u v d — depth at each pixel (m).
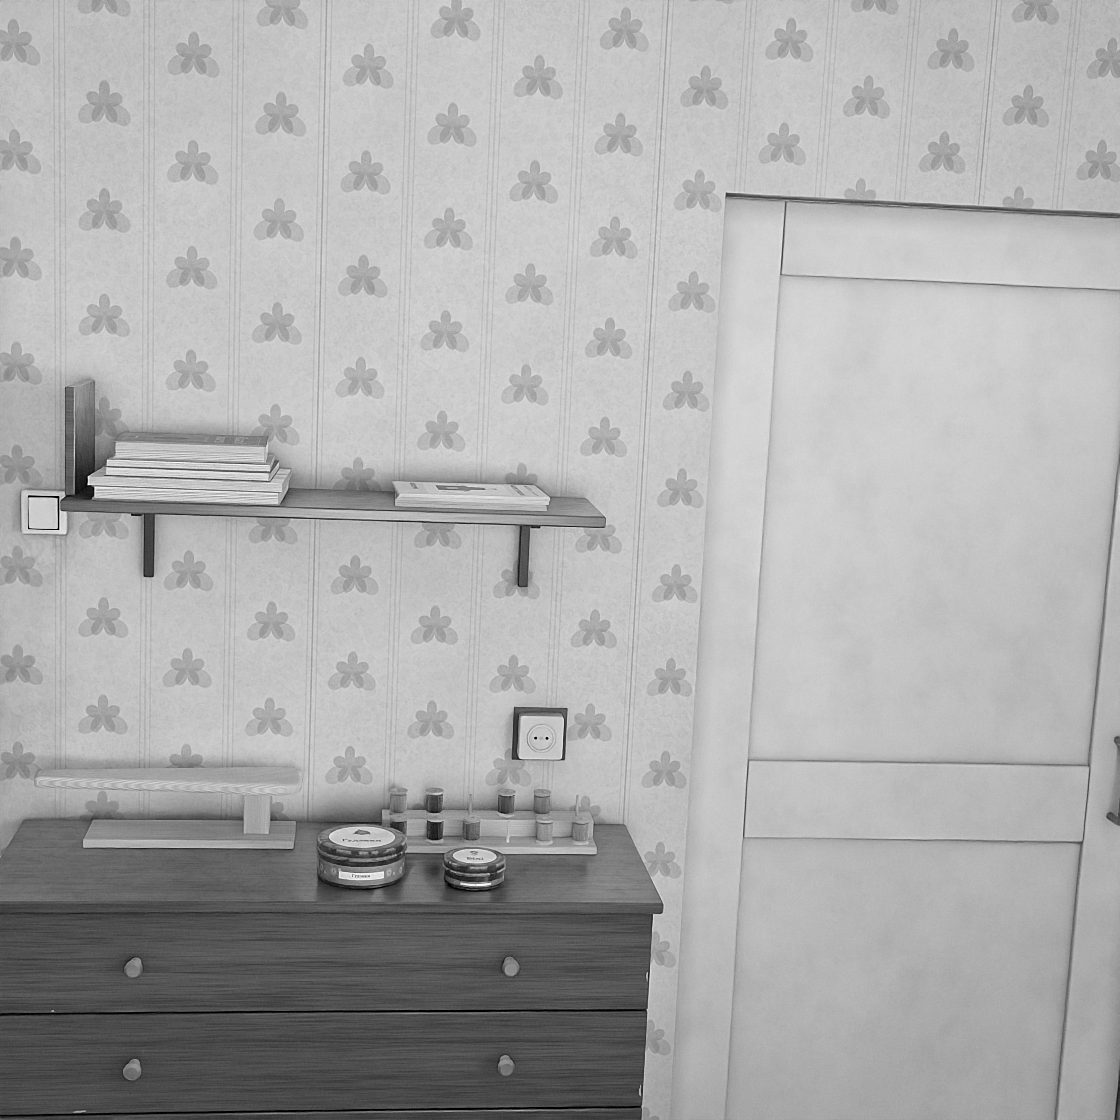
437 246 2.698
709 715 2.941
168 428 2.697
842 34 2.716
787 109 2.725
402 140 2.665
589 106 2.689
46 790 2.769
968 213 2.849
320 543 2.754
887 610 2.959
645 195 2.722
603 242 2.726
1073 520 2.970
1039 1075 3.137
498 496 2.589
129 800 2.787
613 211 2.720
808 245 2.827
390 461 2.745
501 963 2.507
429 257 2.699
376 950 2.482
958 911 3.066
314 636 2.778
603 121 2.696
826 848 3.018
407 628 2.793
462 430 2.750
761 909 3.023
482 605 2.801
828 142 2.741
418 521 2.535
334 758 2.815
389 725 2.816
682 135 2.713
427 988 2.501
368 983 2.489
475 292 2.716
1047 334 2.911
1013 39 2.748
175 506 2.491
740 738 2.954
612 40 2.677
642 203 2.723
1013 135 2.773
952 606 2.971
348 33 2.630
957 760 3.019
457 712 2.826
